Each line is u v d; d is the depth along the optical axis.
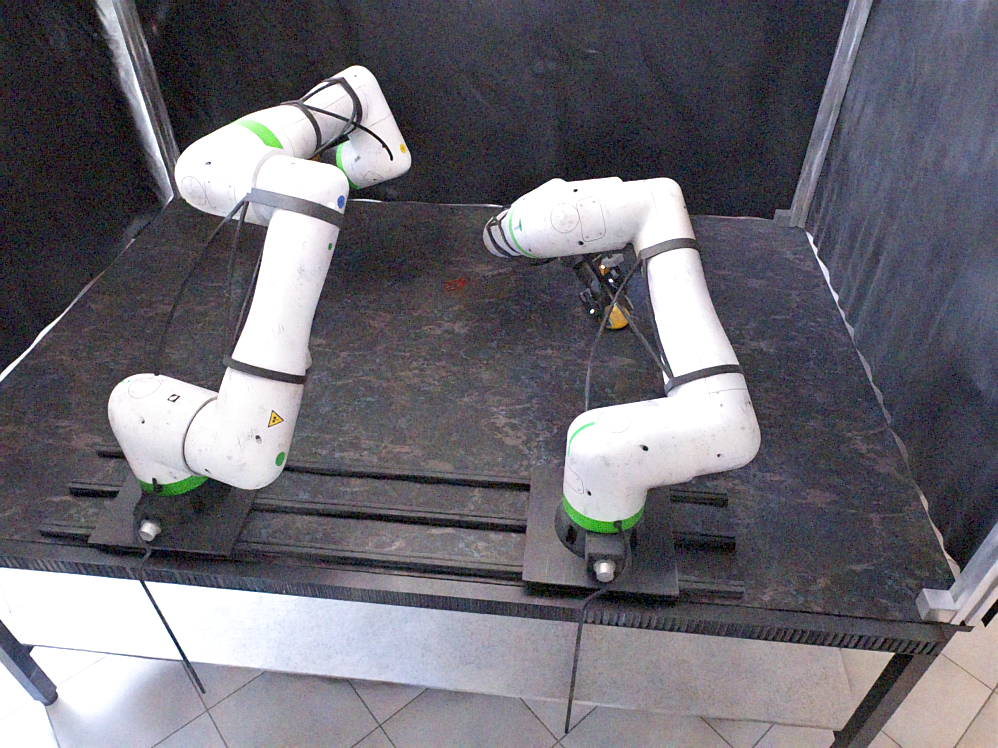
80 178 1.816
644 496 1.151
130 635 1.659
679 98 1.934
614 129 2.010
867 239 1.657
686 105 1.944
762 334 1.707
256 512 1.315
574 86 1.950
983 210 1.209
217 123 2.124
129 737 1.711
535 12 1.840
